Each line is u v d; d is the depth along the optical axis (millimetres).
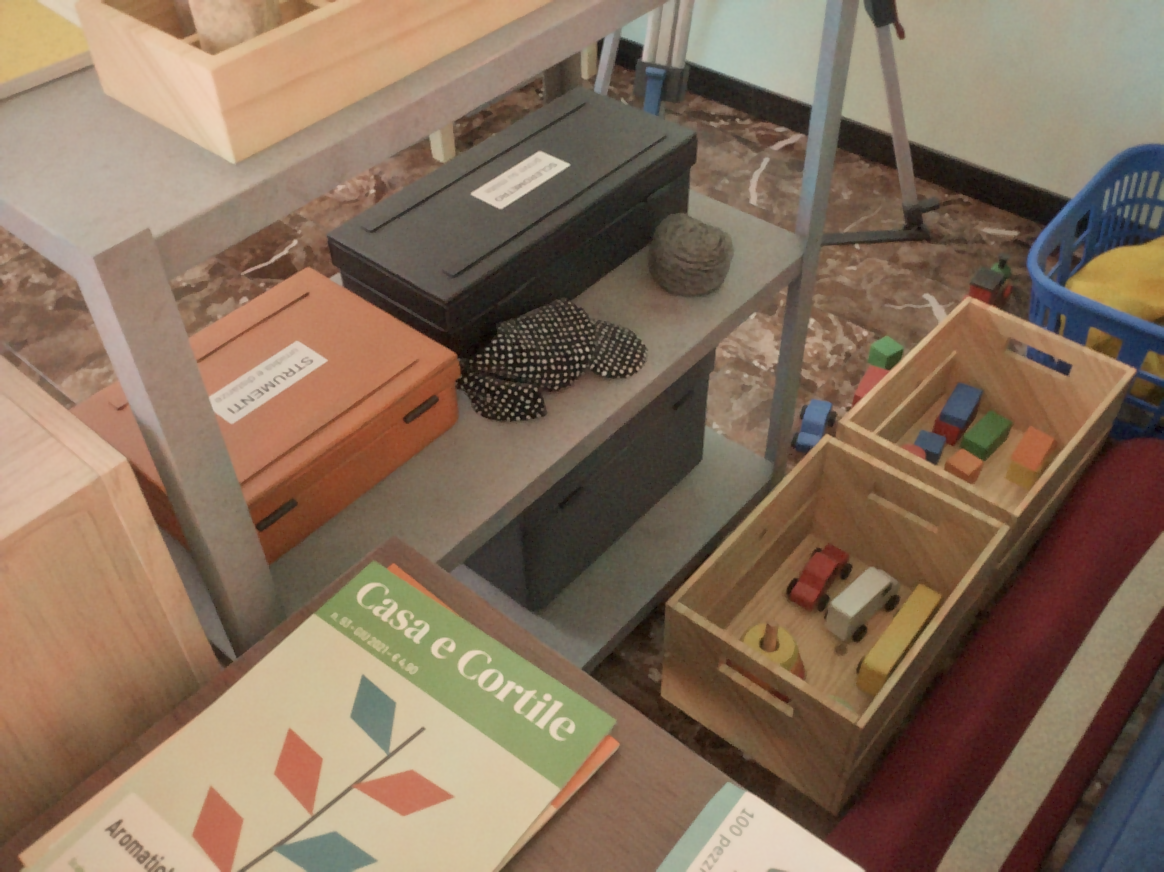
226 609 806
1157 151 1893
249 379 1025
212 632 930
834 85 1135
